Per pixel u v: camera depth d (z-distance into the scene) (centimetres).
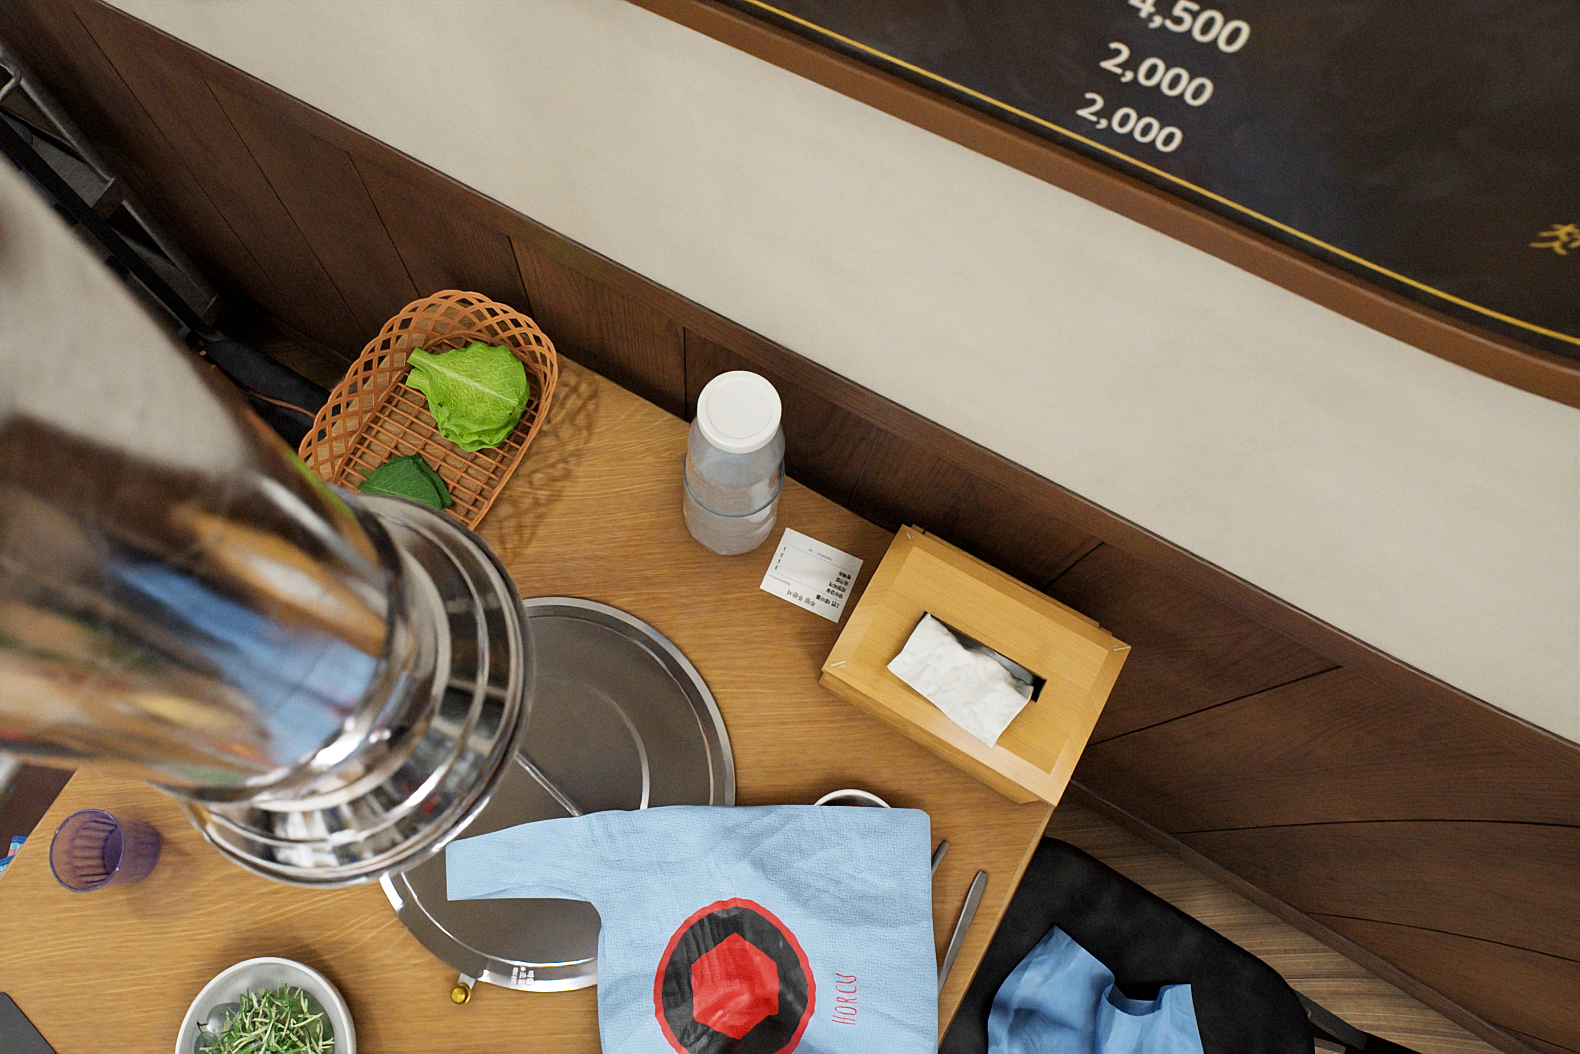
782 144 65.6
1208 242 50.3
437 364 112.6
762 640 101.7
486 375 111.5
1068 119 49.7
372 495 44.5
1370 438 57.9
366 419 112.6
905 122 57.9
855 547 104.2
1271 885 143.3
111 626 18.4
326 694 28.3
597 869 92.1
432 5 74.7
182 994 94.6
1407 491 59.8
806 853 91.8
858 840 91.7
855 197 66.0
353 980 93.9
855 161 63.0
